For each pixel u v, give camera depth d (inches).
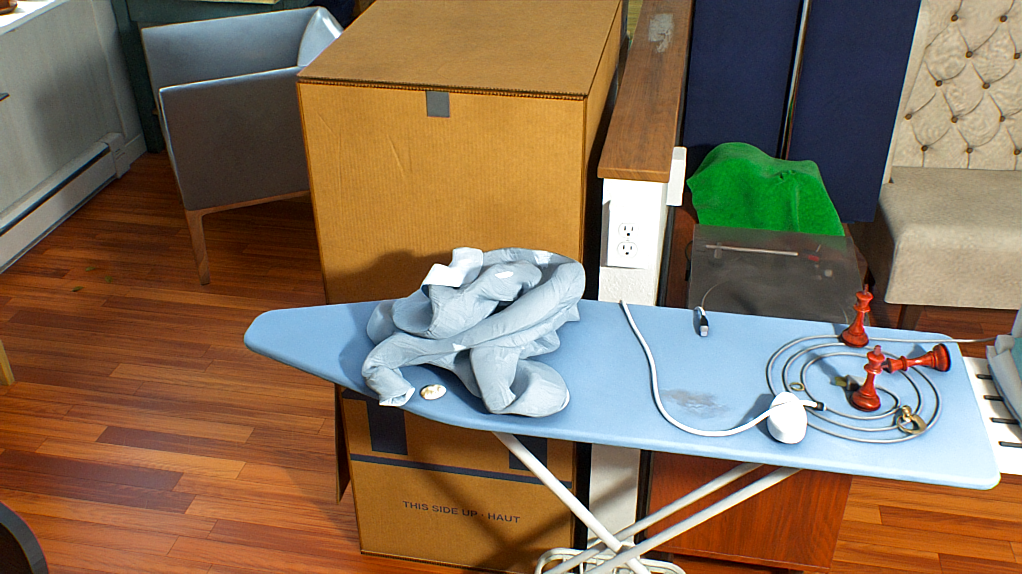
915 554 92.10
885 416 56.24
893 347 62.04
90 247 142.75
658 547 84.39
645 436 55.14
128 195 156.78
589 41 72.15
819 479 76.88
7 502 99.08
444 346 58.38
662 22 90.94
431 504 87.20
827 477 76.62
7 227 137.54
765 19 97.09
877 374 59.71
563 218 68.77
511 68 67.47
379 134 67.94
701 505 80.78
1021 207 110.63
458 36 73.44
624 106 73.73
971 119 116.33
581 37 72.94
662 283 116.05
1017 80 113.30
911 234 107.04
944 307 127.24
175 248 142.26
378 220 71.84
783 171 94.02
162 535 95.08
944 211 110.03
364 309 66.39
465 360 58.85
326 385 114.70
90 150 153.74
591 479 80.49
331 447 105.56
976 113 115.79
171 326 125.35
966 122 116.77
